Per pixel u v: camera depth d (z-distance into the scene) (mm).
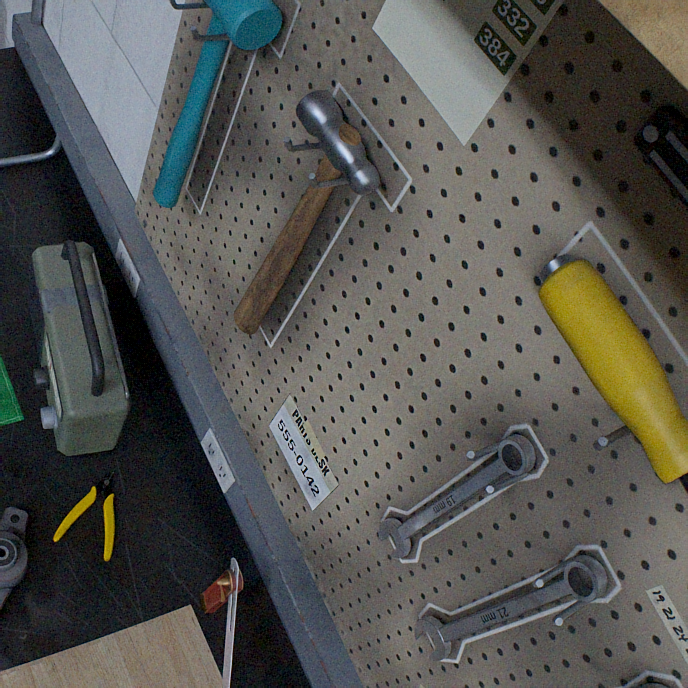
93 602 996
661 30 148
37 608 982
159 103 1038
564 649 515
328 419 791
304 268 767
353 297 698
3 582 949
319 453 823
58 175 1387
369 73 593
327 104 616
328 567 861
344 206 676
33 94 1495
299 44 671
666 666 425
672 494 405
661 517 415
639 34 153
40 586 999
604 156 405
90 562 1025
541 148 450
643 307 403
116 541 1045
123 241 1168
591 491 470
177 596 1013
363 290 681
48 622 974
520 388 520
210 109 865
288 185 755
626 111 381
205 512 1083
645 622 437
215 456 1023
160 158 1033
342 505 802
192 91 794
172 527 1065
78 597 997
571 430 479
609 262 421
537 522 527
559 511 503
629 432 403
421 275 600
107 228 1221
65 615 982
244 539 1065
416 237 594
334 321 738
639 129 376
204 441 1048
